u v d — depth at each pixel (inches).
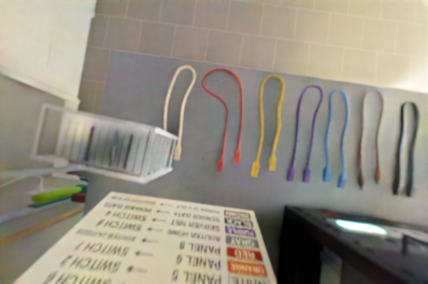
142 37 45.71
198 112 12.98
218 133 12.91
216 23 45.96
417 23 46.15
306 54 45.65
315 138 12.92
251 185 12.74
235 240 9.43
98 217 9.74
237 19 46.03
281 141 12.90
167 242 8.74
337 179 12.78
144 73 13.11
